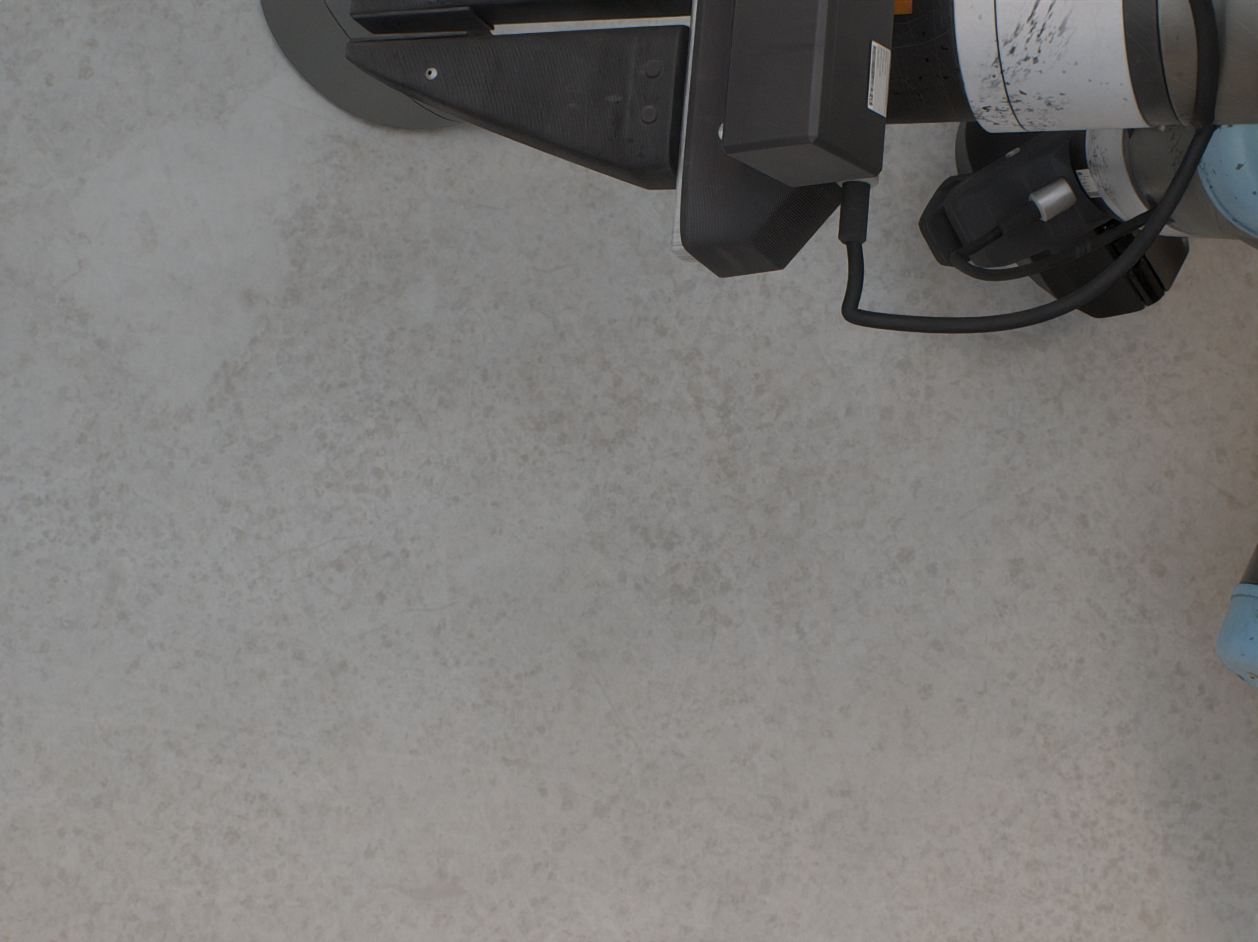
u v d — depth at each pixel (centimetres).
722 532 120.8
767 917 118.6
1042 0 73.0
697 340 121.9
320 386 121.6
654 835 119.0
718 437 121.3
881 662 120.0
